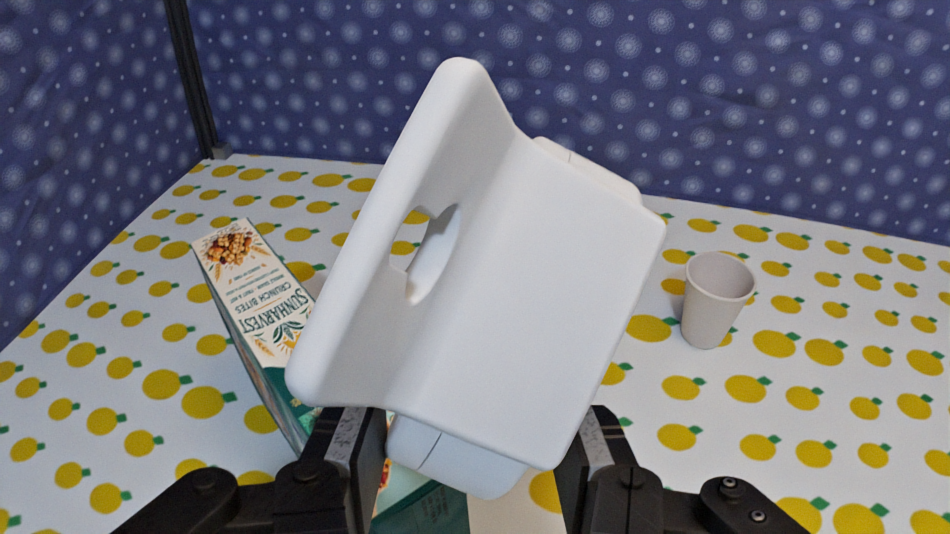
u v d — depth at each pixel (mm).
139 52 747
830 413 489
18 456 451
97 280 689
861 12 554
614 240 100
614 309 100
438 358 93
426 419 93
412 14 733
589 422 115
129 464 458
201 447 482
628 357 570
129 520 72
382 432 130
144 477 449
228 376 556
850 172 695
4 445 461
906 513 388
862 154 671
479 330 94
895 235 728
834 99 639
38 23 555
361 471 102
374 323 76
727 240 728
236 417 514
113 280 689
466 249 92
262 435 498
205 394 535
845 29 575
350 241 70
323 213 802
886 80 594
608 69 715
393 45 771
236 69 858
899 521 383
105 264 719
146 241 762
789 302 625
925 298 614
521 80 759
